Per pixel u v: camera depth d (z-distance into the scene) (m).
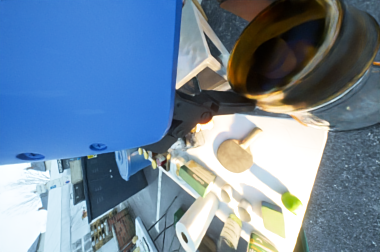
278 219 0.348
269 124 0.368
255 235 0.413
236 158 0.446
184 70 0.606
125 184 2.564
